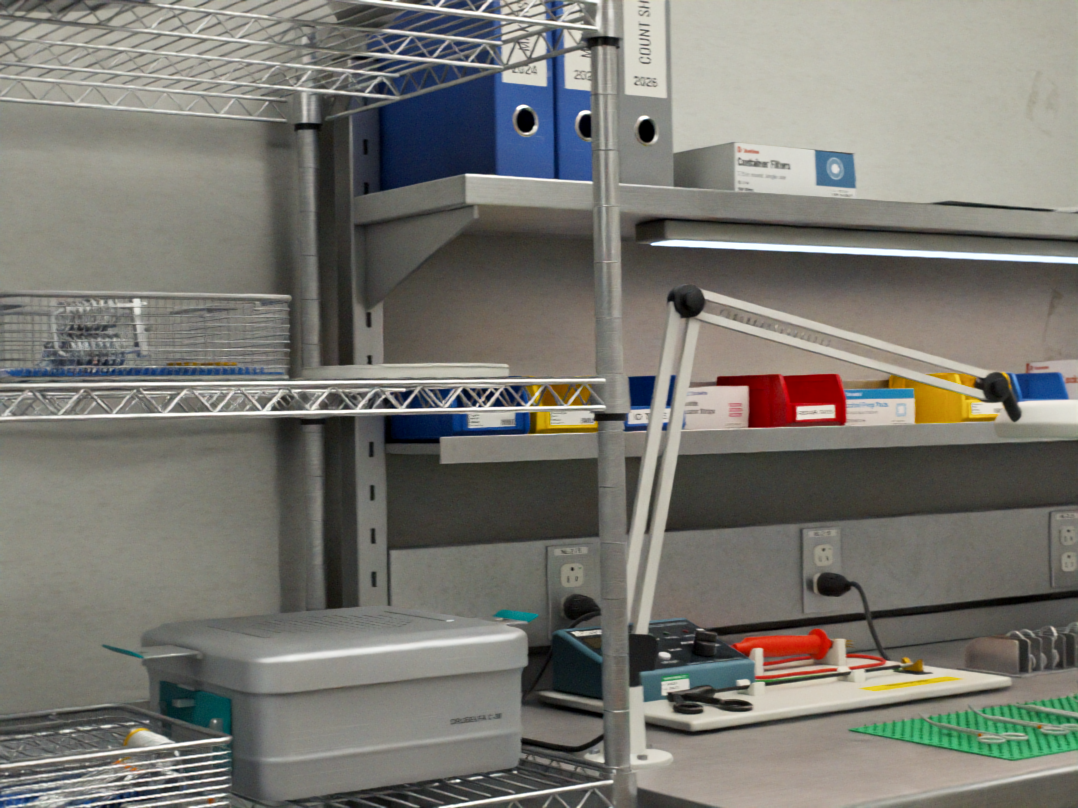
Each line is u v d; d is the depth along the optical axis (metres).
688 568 2.469
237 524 2.209
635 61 2.147
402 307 2.338
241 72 2.220
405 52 2.183
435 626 1.745
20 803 1.618
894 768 1.833
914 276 2.839
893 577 2.677
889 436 2.515
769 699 2.177
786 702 2.153
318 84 2.131
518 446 2.181
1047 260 2.623
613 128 1.731
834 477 2.742
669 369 1.915
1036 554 2.846
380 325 2.219
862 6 2.787
